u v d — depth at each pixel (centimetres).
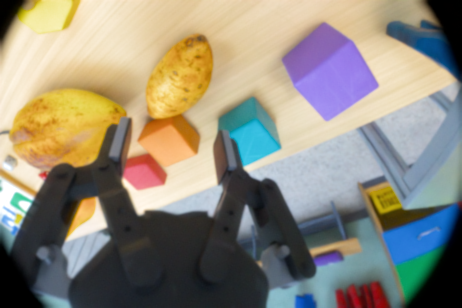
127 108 25.8
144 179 31.6
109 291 7.0
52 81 23.2
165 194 38.0
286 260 10.5
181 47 16.3
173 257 8.6
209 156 31.1
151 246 7.9
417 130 115.1
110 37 20.1
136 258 7.4
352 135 119.2
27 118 18.1
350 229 169.9
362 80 16.2
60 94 19.0
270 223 11.9
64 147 18.5
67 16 17.4
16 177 36.8
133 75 22.8
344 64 15.5
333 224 180.0
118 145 11.8
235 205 10.7
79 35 19.8
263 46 20.5
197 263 8.7
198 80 17.9
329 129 27.2
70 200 10.3
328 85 16.7
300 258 10.2
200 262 8.1
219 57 21.4
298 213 177.8
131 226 8.4
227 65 21.9
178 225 9.7
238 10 18.4
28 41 19.8
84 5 17.9
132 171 30.4
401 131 116.0
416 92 23.0
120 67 22.2
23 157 19.7
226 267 8.2
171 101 19.4
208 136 28.5
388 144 49.8
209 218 10.5
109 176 10.2
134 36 20.0
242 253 9.7
